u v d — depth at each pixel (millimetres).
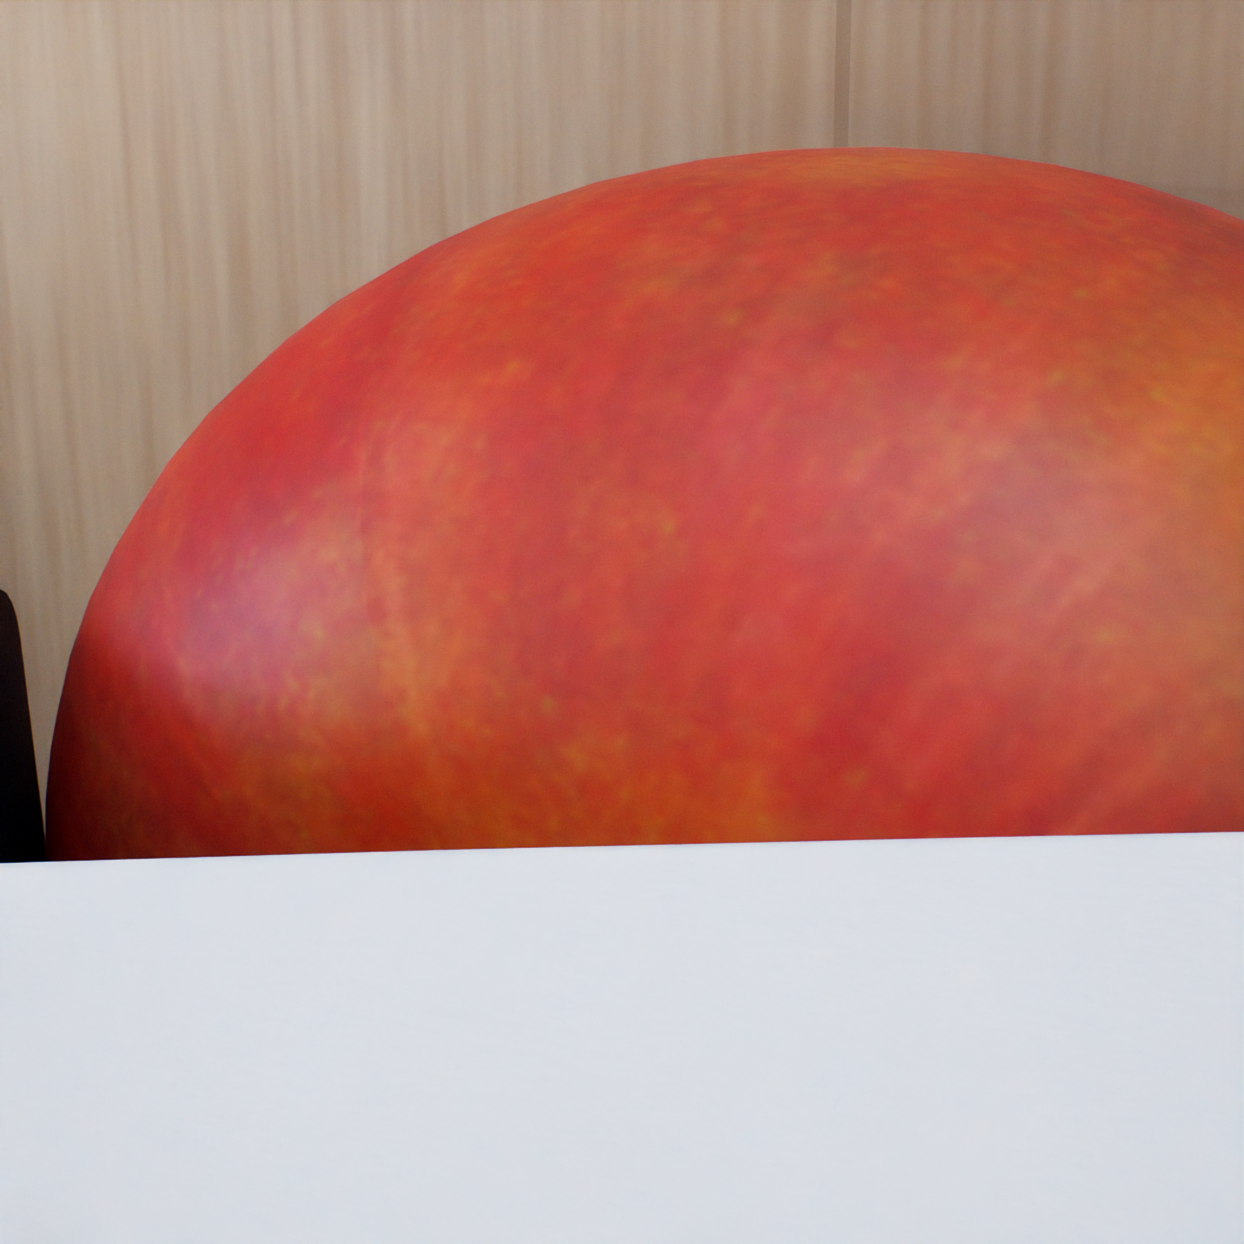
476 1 153
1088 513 94
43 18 163
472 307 105
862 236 103
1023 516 94
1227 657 92
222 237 164
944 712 92
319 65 158
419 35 155
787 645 94
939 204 105
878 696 93
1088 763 91
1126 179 145
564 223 108
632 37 151
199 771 106
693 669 95
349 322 110
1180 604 93
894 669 93
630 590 96
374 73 157
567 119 154
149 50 161
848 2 146
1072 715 91
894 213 104
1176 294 102
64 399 171
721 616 95
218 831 106
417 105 157
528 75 154
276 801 103
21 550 176
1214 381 98
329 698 101
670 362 99
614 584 96
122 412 170
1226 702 92
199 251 165
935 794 92
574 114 154
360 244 161
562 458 99
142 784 109
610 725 96
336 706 101
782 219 104
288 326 164
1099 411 96
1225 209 143
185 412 169
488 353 103
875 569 94
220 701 105
